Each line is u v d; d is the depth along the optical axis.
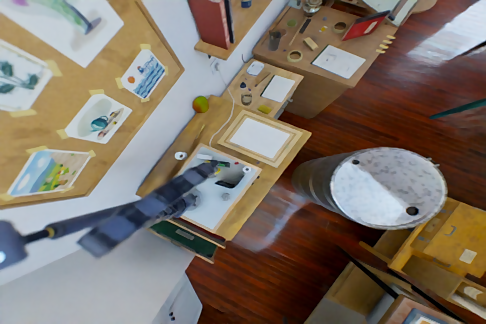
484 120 1.665
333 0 1.702
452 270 1.242
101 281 0.822
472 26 1.743
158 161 1.061
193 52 0.716
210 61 0.855
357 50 1.071
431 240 1.182
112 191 0.858
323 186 0.998
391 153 0.930
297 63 1.098
